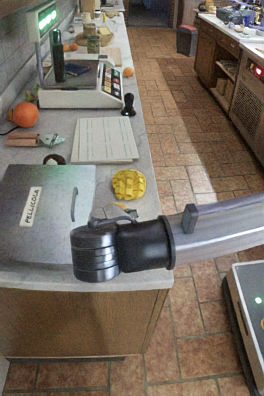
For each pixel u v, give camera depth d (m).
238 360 0.883
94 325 0.607
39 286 0.460
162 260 0.312
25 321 0.583
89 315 0.559
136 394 0.795
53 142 0.853
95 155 0.806
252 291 0.947
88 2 2.734
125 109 1.037
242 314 0.886
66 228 0.519
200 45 3.384
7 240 0.477
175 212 1.658
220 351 0.914
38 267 0.453
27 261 0.441
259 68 1.983
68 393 0.790
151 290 0.487
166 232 0.328
